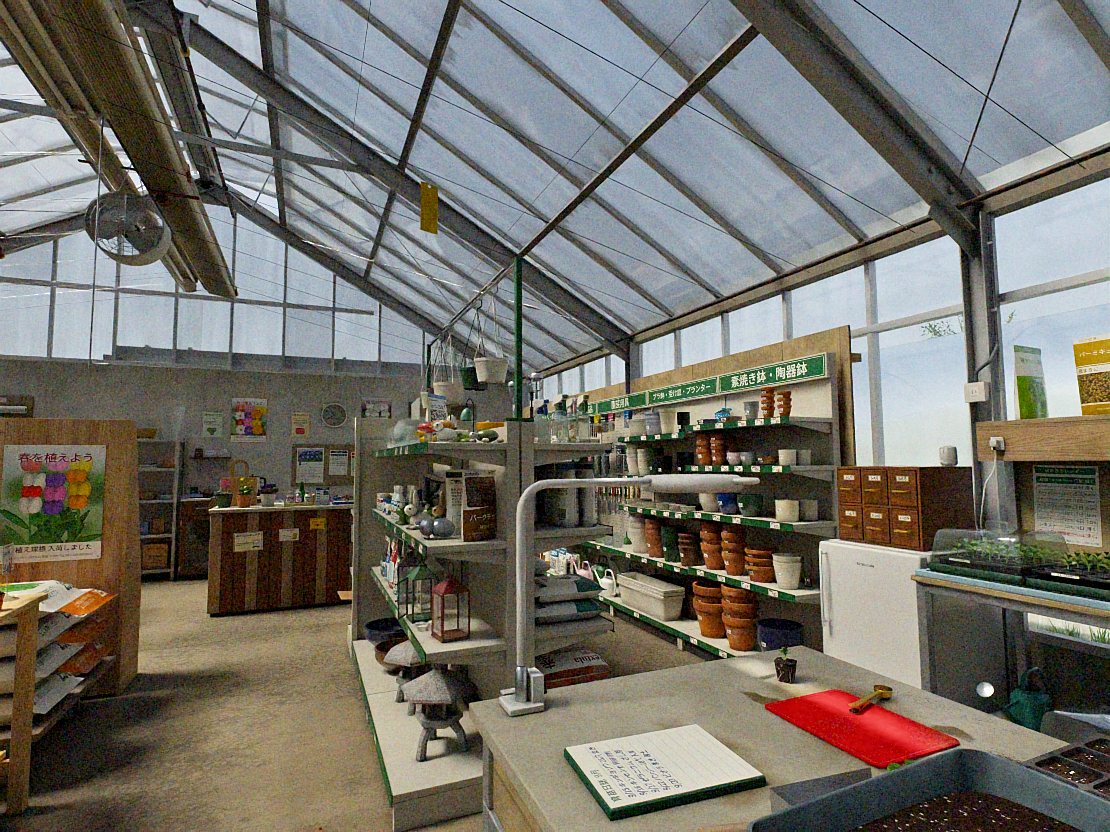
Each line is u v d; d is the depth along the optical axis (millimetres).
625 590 4379
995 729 873
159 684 3179
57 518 2970
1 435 2910
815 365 3215
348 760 2353
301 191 6035
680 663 3456
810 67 2246
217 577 4582
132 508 3173
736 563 3450
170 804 2056
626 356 5332
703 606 3545
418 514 2507
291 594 4781
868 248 3107
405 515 2692
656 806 675
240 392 6729
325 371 7145
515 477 2136
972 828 484
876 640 2389
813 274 3442
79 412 6121
